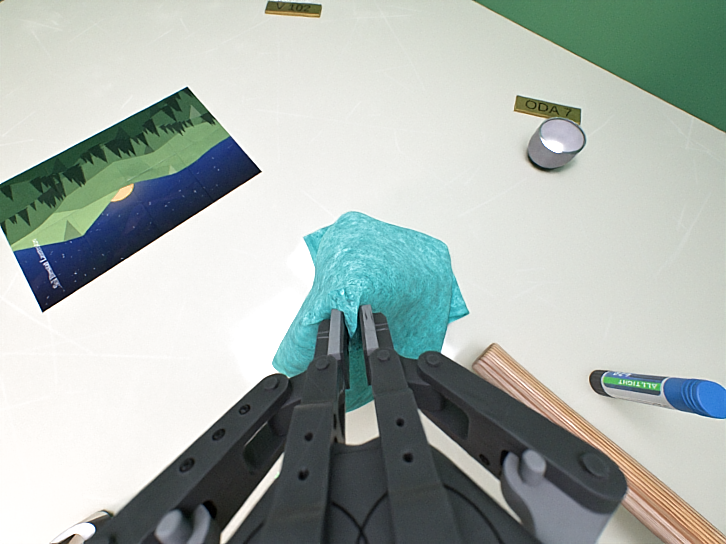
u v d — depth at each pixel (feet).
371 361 0.321
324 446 0.216
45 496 0.775
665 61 1.203
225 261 1.010
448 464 0.215
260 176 1.133
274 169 1.145
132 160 1.150
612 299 0.980
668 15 1.108
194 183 1.117
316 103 1.267
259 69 1.334
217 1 1.499
